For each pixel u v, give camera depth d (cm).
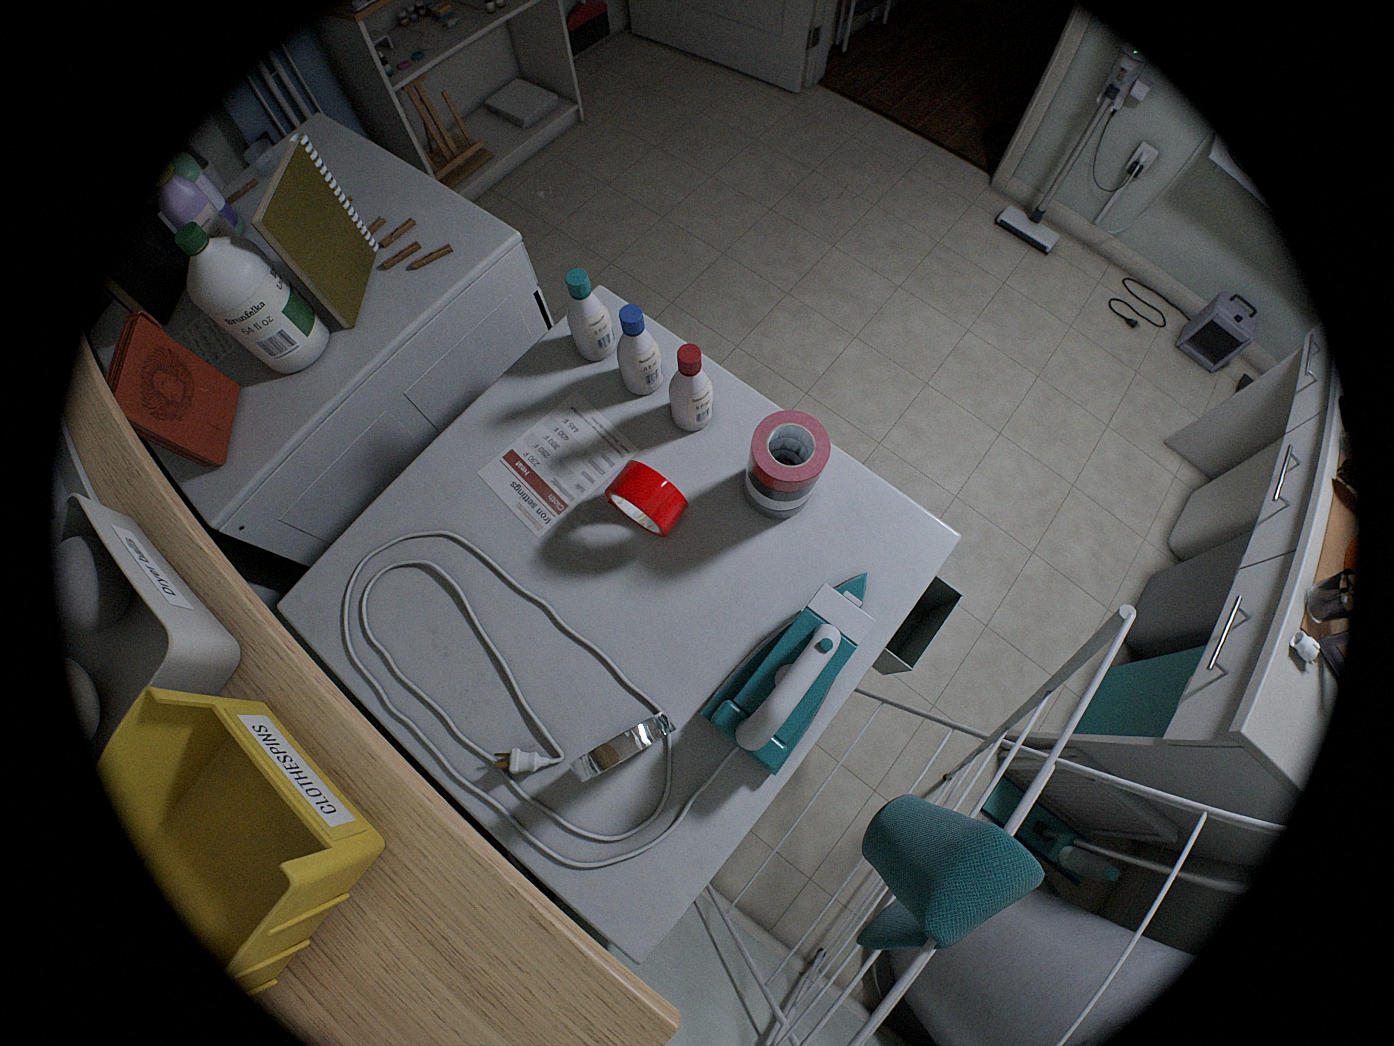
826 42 227.9
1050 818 151.7
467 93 219.5
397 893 29.2
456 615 73.9
